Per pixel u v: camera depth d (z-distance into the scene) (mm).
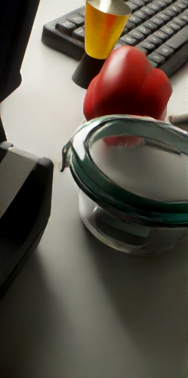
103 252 448
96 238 458
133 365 379
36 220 394
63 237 448
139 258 455
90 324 393
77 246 445
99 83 529
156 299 428
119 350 385
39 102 581
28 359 360
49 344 372
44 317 387
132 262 450
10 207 394
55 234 448
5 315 379
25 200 396
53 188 488
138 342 394
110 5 617
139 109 523
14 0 58
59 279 415
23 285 401
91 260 438
